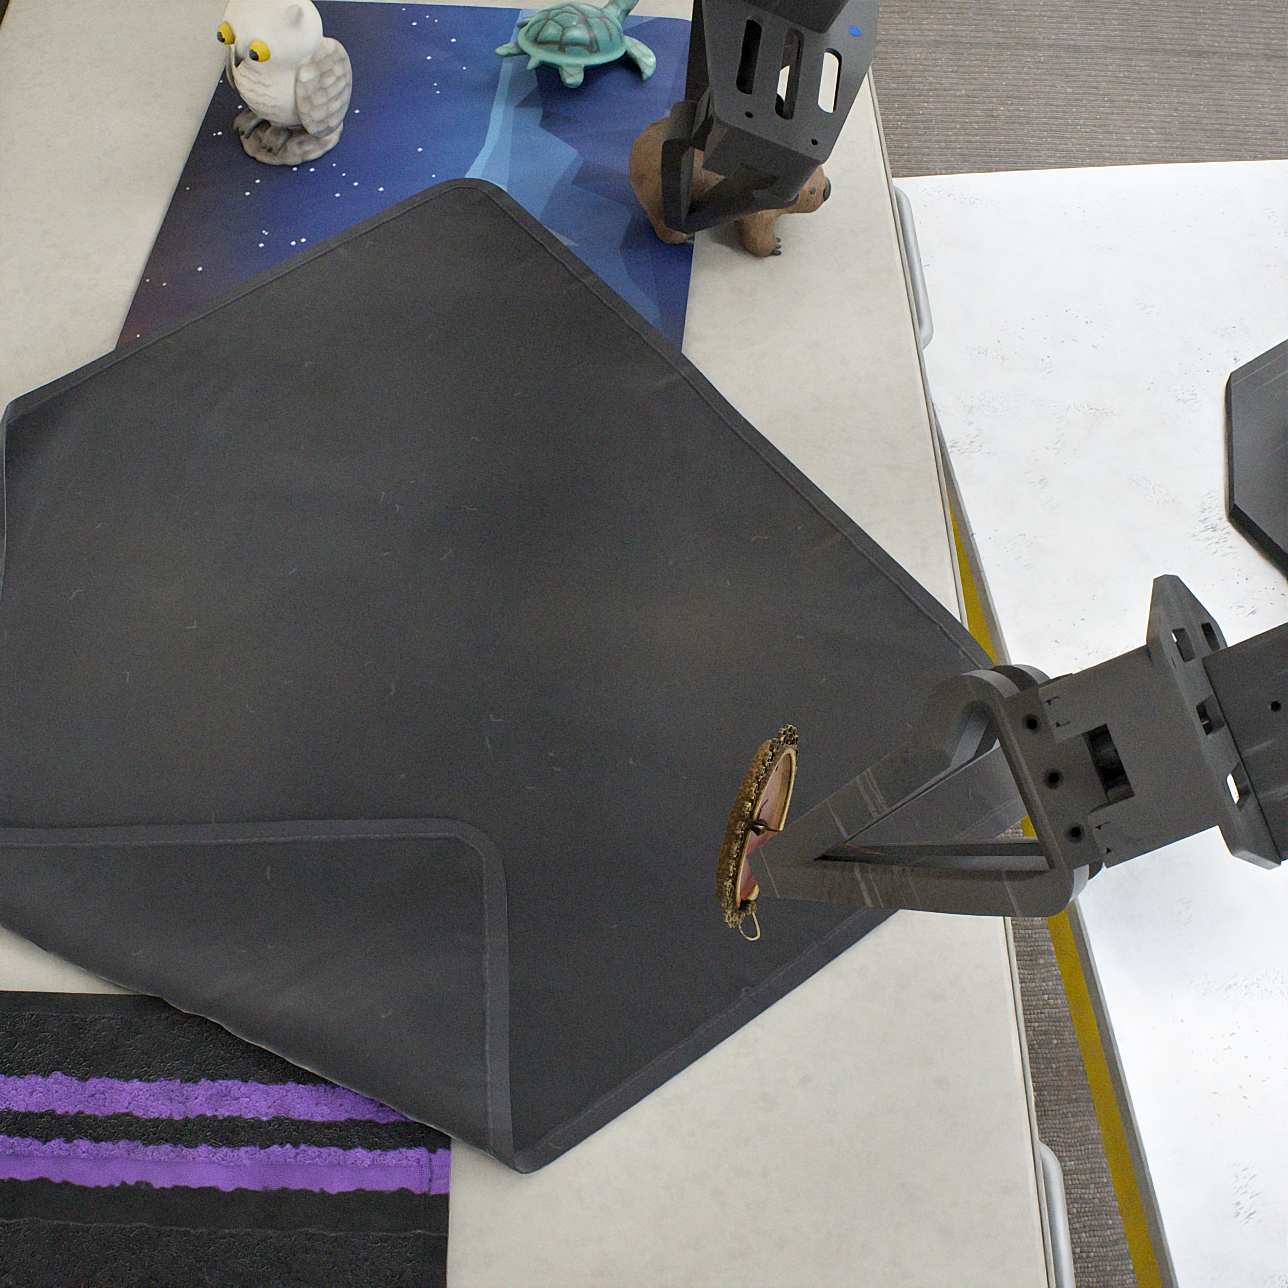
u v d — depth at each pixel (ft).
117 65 2.627
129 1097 1.716
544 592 2.055
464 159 2.475
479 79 2.576
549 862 1.864
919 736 1.245
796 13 2.016
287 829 1.877
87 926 1.818
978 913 1.233
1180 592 1.277
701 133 2.053
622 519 2.113
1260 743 1.201
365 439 2.182
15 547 2.097
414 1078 1.701
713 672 2.009
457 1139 1.683
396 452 2.171
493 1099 1.705
